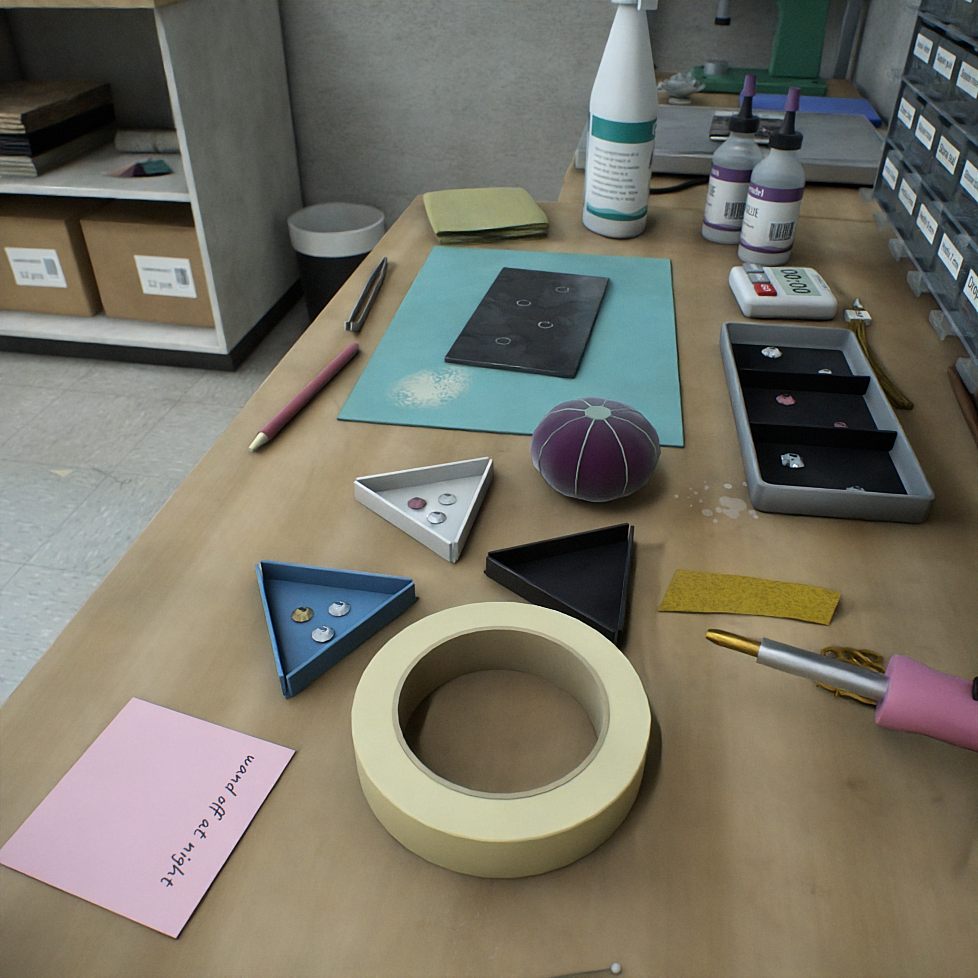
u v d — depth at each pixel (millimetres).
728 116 1098
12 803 303
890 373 567
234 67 1933
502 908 273
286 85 2218
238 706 340
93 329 2142
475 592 394
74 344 2200
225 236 1986
